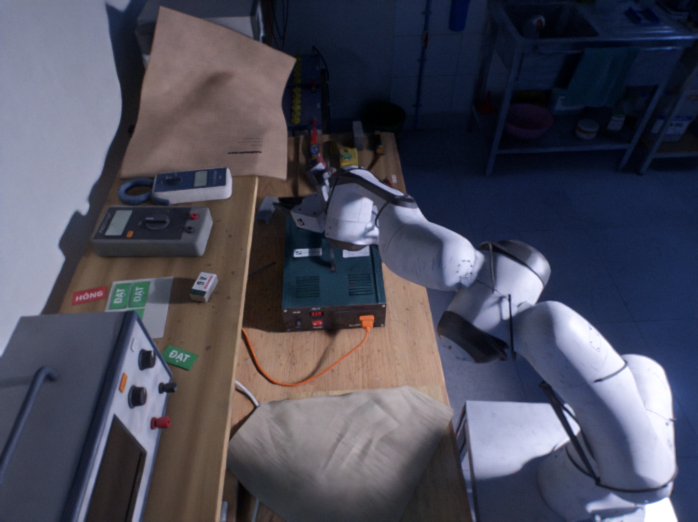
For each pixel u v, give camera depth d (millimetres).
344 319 1215
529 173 2923
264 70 1160
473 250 786
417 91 3027
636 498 739
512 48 2343
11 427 459
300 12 2661
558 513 1030
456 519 956
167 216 820
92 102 942
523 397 1957
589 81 2373
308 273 1252
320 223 1194
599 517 992
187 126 1047
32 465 435
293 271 1257
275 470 1022
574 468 935
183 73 1085
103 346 518
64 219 825
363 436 1067
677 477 1746
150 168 957
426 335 1244
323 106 2516
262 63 1147
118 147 1049
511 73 2412
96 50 969
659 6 2596
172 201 896
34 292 734
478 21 2747
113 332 529
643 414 741
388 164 1702
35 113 757
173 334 710
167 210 836
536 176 2903
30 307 723
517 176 2905
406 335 1245
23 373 497
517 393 1969
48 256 774
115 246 794
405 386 1138
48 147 788
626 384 736
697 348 2102
